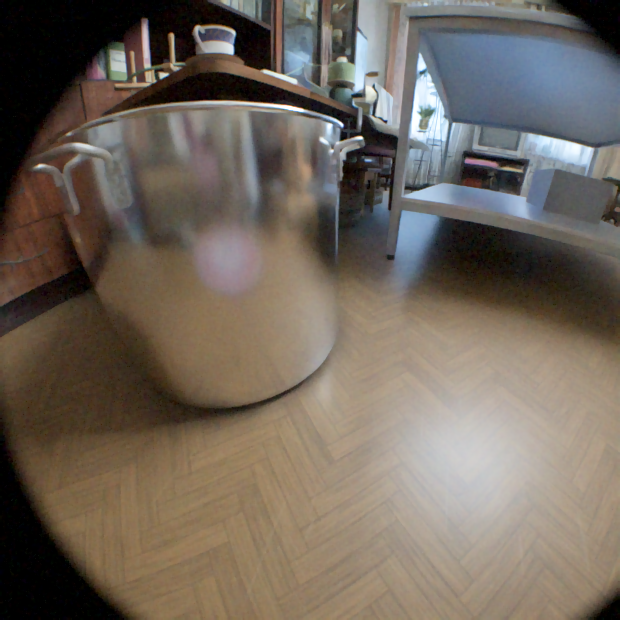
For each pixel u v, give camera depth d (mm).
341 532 228
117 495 219
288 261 269
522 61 584
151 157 151
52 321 482
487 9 390
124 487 229
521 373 436
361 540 222
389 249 875
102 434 278
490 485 270
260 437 313
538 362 463
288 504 247
